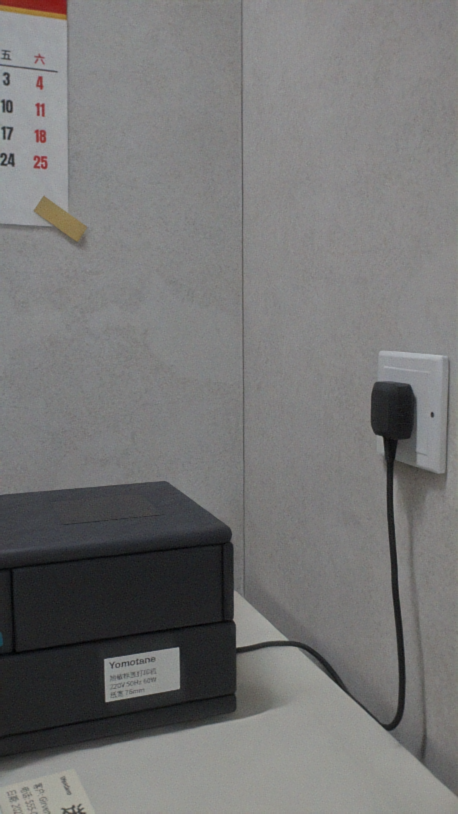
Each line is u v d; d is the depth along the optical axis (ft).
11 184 2.717
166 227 2.927
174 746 2.010
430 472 1.951
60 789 1.832
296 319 2.629
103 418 2.930
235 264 3.037
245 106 2.950
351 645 2.383
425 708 2.025
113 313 2.897
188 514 2.188
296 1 2.510
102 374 2.909
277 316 2.773
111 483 2.970
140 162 2.866
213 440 3.091
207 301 3.015
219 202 2.986
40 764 1.935
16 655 1.912
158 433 3.010
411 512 2.040
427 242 1.914
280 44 2.637
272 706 2.208
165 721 2.063
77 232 2.809
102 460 2.947
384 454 2.094
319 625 2.582
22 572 1.888
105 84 2.791
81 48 2.749
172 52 2.859
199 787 1.838
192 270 2.981
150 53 2.832
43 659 1.931
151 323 2.950
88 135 2.792
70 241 2.813
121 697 2.011
